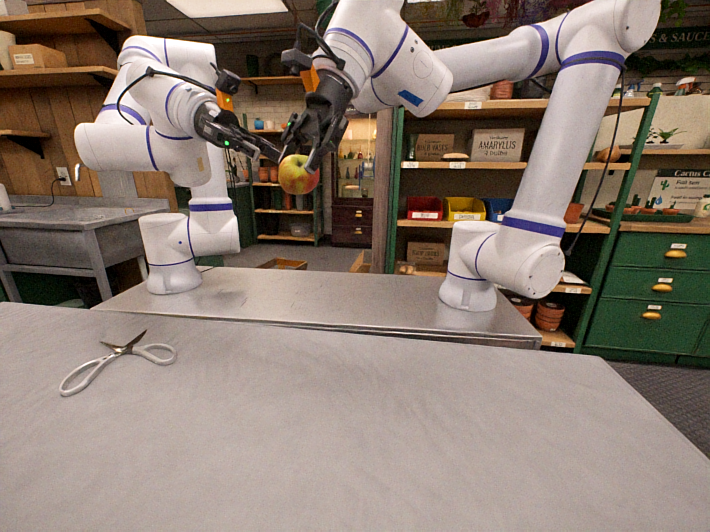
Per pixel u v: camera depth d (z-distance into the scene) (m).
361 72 0.505
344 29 0.479
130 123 0.659
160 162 0.678
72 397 0.489
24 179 2.173
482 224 0.999
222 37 3.920
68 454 0.394
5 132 1.824
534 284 0.800
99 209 2.014
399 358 0.593
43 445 0.406
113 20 1.610
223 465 0.381
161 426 0.437
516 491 0.353
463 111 1.592
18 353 0.601
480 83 0.790
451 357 0.598
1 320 0.725
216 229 1.130
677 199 1.866
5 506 0.334
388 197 1.758
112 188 2.080
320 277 1.304
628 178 1.506
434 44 3.712
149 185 2.033
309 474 0.371
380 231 1.832
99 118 0.664
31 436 0.419
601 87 0.704
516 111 1.580
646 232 1.589
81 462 0.384
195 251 1.137
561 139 0.745
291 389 0.510
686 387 1.663
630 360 1.890
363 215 4.143
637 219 1.667
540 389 0.514
